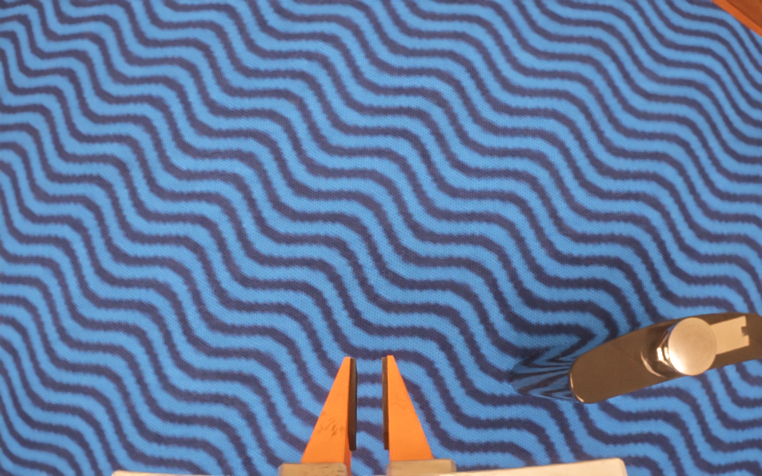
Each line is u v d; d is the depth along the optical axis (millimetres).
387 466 165
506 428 349
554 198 375
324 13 401
